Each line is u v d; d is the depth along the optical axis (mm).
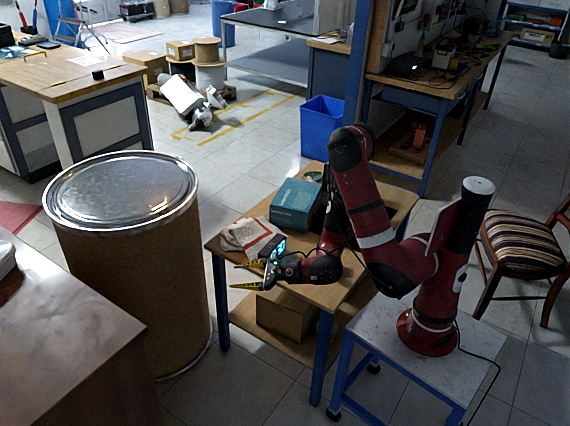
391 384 1996
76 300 1172
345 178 1182
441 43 3112
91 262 1522
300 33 4416
